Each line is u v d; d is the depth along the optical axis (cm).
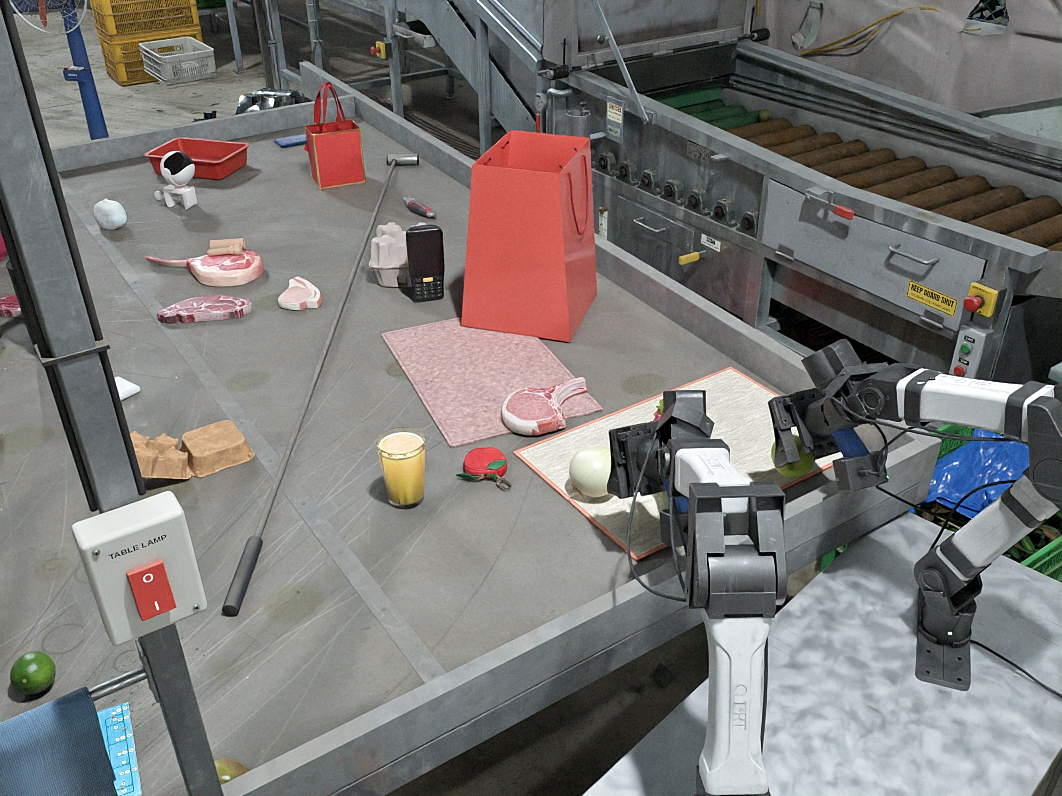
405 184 284.8
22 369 197.3
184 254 244.5
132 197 278.9
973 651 138.8
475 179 190.6
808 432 146.9
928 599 136.0
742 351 193.0
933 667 135.2
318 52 559.3
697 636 229.2
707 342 202.2
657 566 145.4
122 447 76.2
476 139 548.8
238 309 214.3
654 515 154.9
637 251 361.1
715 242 323.7
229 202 274.5
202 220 263.5
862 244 272.1
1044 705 130.6
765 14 466.2
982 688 133.2
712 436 173.2
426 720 117.3
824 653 138.9
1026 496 119.9
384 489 162.2
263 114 325.3
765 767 123.1
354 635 134.5
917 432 128.2
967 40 387.1
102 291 227.3
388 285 226.2
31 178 64.1
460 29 425.2
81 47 490.9
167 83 526.5
